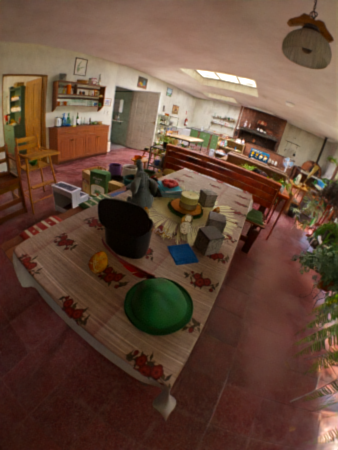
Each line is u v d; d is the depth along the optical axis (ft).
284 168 19.198
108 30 5.898
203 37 5.968
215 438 2.151
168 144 8.506
